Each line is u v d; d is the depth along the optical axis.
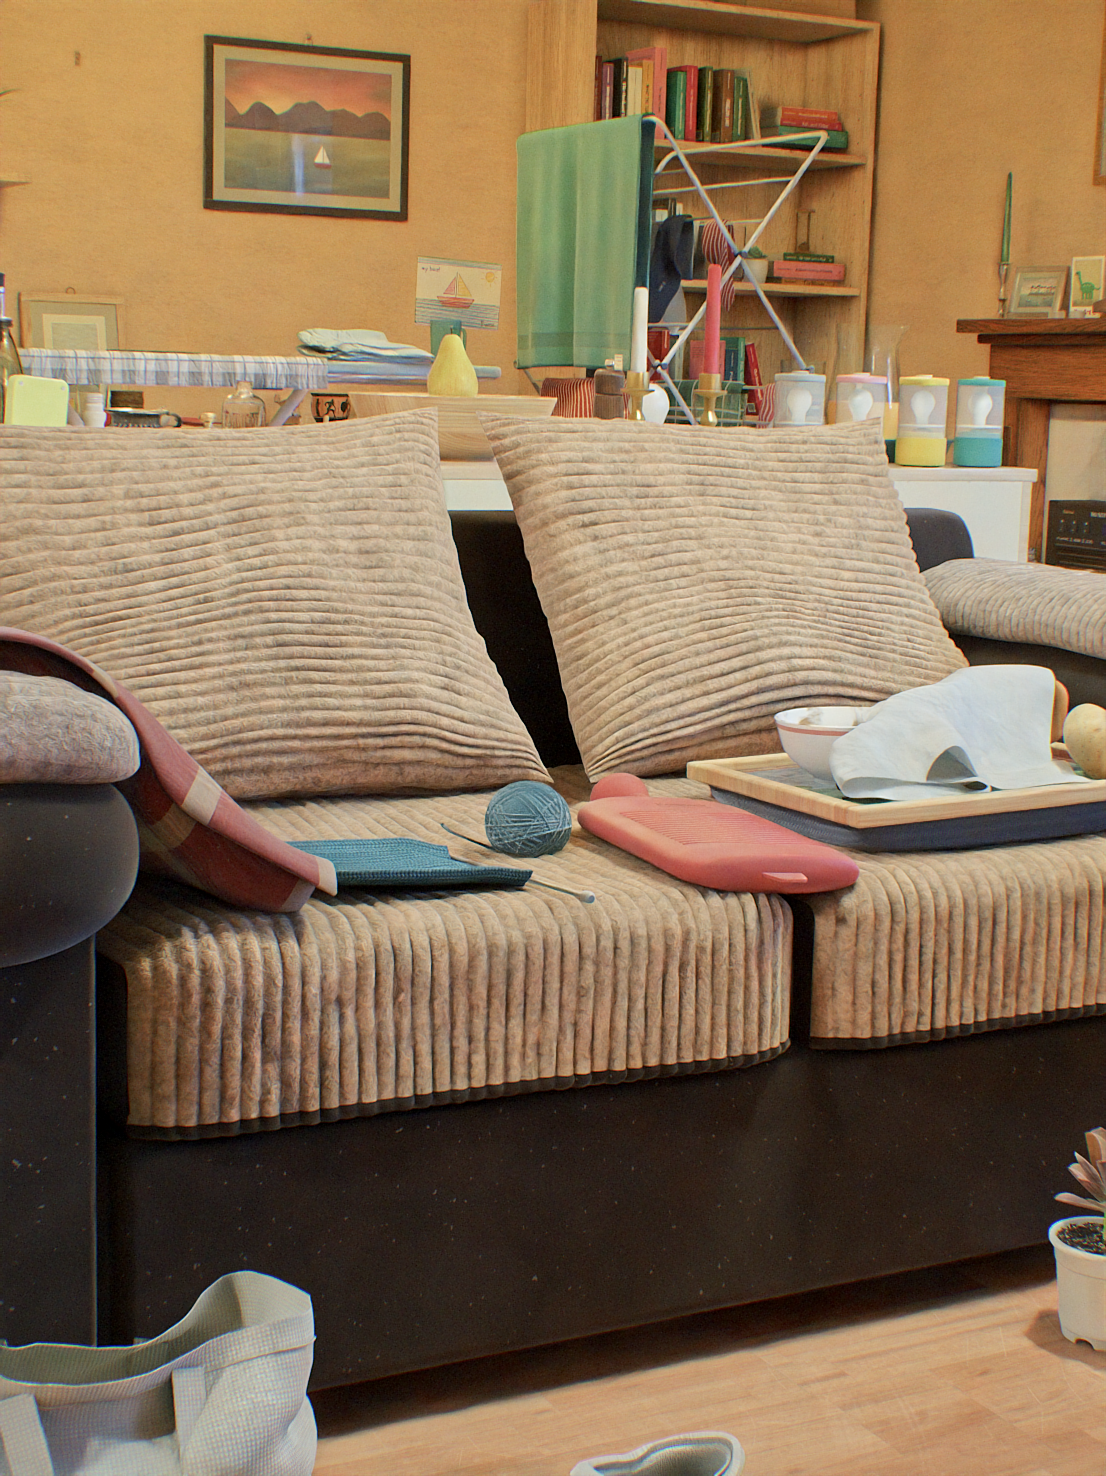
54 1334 1.758
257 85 5.674
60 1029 1.722
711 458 2.703
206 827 1.799
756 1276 2.094
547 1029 1.928
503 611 2.694
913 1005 2.106
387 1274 1.905
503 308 6.109
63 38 5.441
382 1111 1.869
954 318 5.952
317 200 5.797
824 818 2.181
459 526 2.686
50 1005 1.716
